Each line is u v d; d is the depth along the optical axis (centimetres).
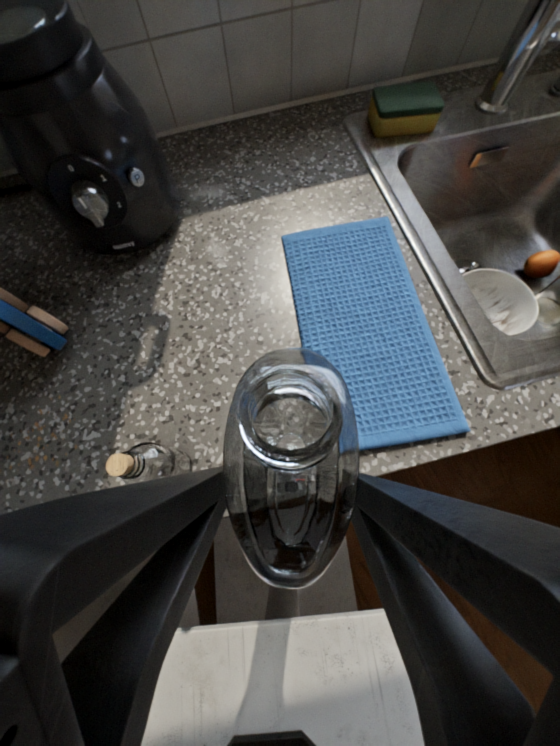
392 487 7.1
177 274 34.7
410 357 28.8
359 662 32.8
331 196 37.3
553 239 52.4
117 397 30.0
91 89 23.4
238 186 38.9
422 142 39.4
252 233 36.0
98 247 33.8
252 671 33.2
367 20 37.0
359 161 39.1
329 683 32.4
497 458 110.5
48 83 21.5
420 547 5.1
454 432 26.2
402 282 31.6
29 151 24.6
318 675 32.7
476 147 41.8
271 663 33.3
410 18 37.8
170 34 34.0
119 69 35.7
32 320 26.0
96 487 27.2
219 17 33.7
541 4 30.7
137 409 29.4
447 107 41.3
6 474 28.1
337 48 39.0
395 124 38.3
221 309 32.7
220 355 30.8
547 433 112.3
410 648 5.4
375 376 28.5
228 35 35.3
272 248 35.1
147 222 32.8
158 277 34.7
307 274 32.9
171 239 36.6
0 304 23.5
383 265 32.5
